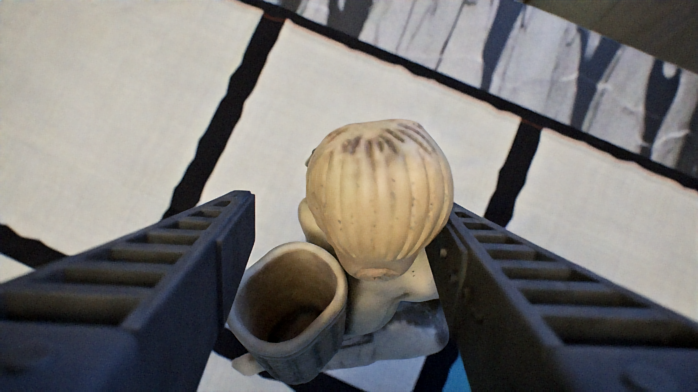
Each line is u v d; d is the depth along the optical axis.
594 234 0.296
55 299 0.062
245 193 0.117
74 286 0.063
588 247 0.295
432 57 0.312
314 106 0.306
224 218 0.096
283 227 0.295
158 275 0.070
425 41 0.313
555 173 0.301
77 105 0.305
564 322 0.063
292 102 0.306
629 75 0.311
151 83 0.307
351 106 0.306
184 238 0.086
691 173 0.303
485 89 0.309
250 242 0.116
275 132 0.303
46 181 0.298
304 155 0.301
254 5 0.314
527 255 0.088
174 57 0.309
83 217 0.295
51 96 0.305
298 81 0.308
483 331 0.077
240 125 0.304
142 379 0.055
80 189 0.298
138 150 0.301
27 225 0.294
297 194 0.298
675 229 0.297
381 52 0.311
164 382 0.063
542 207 0.298
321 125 0.304
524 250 0.087
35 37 0.311
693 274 0.293
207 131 0.303
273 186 0.299
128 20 0.313
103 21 0.312
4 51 0.309
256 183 0.299
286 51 0.310
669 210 0.298
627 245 0.295
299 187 0.299
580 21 0.892
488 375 0.073
